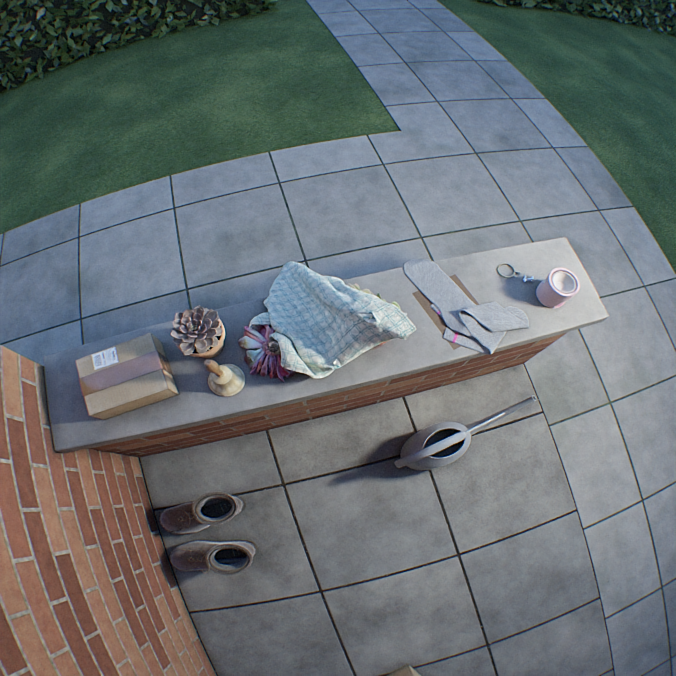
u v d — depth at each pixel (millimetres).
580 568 1360
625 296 1740
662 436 1530
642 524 1408
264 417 1290
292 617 1310
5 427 778
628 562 1357
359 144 1987
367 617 1314
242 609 1315
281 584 1353
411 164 1948
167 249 1778
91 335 1645
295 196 1871
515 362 1542
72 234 1812
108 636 786
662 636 1219
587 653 1225
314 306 1016
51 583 702
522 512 1442
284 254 1770
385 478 1487
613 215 1893
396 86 2166
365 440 1531
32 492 792
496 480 1484
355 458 1509
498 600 1329
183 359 1032
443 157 1970
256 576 1361
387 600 1337
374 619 1311
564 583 1342
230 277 1734
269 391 1011
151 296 1704
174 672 966
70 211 1859
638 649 1208
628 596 1305
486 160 1975
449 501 1460
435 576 1367
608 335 1676
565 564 1369
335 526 1428
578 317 1084
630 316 1708
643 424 1548
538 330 1070
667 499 1439
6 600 540
